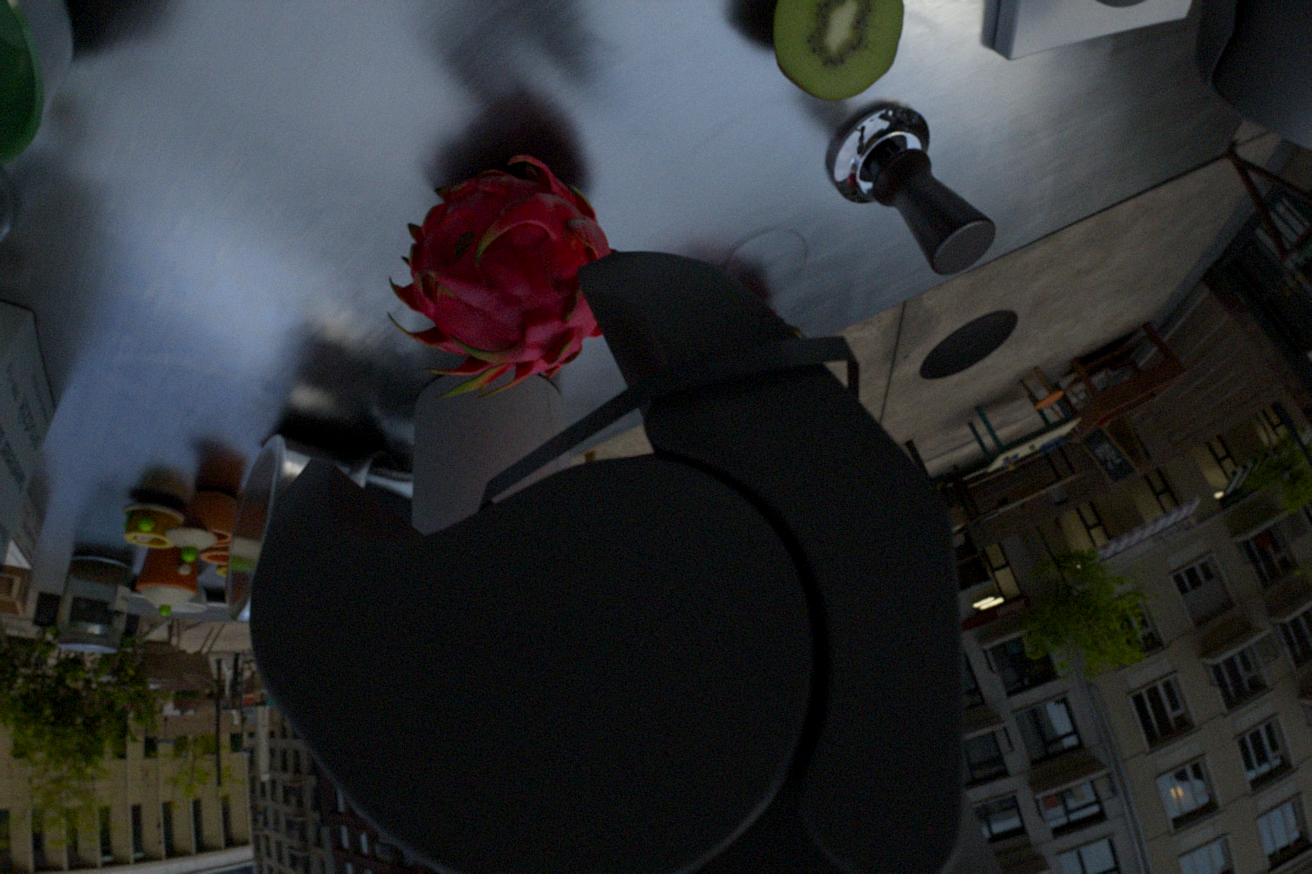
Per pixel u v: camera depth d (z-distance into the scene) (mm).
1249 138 1235
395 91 150
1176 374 2697
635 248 260
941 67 187
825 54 145
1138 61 181
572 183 212
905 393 2868
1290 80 71
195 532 315
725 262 287
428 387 314
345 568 53
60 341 169
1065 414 3150
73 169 111
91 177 118
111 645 382
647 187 225
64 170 109
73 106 94
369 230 200
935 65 186
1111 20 149
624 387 387
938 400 3154
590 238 168
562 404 387
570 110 179
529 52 153
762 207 253
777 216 261
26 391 158
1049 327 2538
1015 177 262
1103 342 3058
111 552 402
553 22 145
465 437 285
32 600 2454
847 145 216
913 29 168
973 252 193
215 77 116
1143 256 2009
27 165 97
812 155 227
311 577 54
